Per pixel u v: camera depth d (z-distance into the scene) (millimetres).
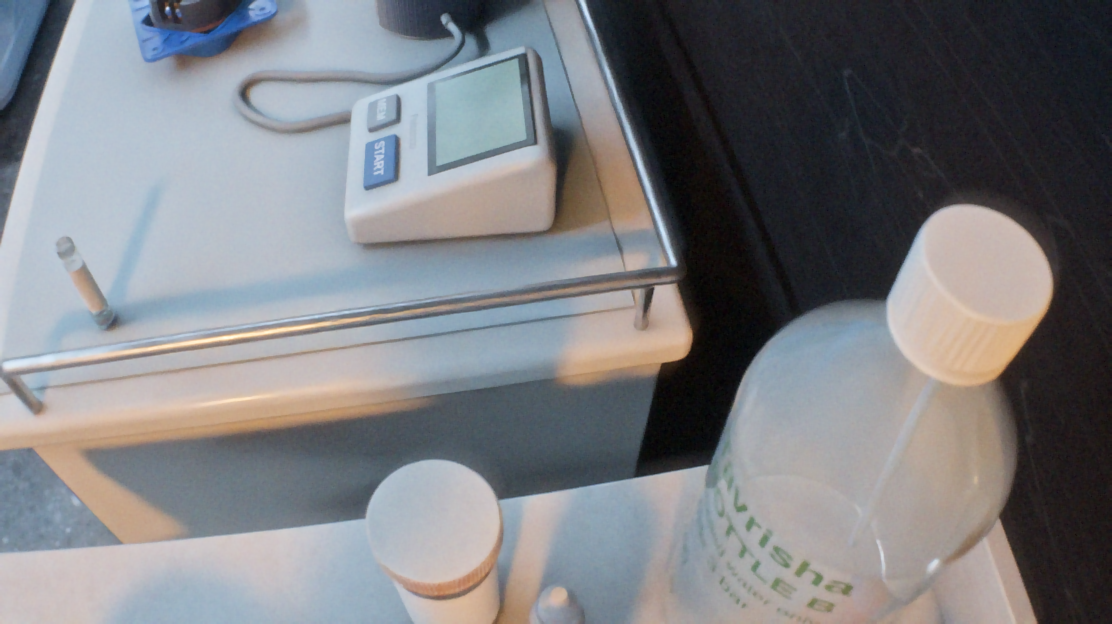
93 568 380
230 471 557
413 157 506
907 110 384
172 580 380
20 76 1954
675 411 897
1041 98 286
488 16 656
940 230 189
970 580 352
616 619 381
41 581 373
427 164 498
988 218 192
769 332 608
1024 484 327
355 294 503
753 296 630
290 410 479
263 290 503
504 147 487
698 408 812
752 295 632
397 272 513
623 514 410
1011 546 338
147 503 575
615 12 903
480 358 484
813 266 519
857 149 441
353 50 630
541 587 389
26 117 1871
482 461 606
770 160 561
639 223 542
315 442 545
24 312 488
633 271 462
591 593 388
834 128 463
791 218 542
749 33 558
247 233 527
